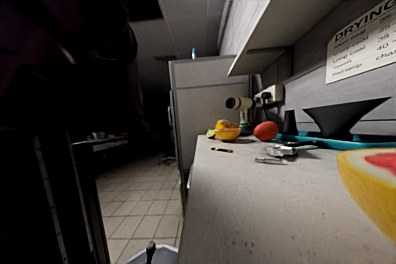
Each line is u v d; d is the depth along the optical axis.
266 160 0.155
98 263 0.296
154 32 1.474
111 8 0.109
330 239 0.054
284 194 0.089
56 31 0.086
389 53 0.205
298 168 0.134
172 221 0.905
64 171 0.216
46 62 0.084
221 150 0.242
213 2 1.164
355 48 0.247
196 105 0.738
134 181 1.660
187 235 0.062
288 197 0.086
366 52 0.232
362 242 0.052
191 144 0.770
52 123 0.207
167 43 1.683
